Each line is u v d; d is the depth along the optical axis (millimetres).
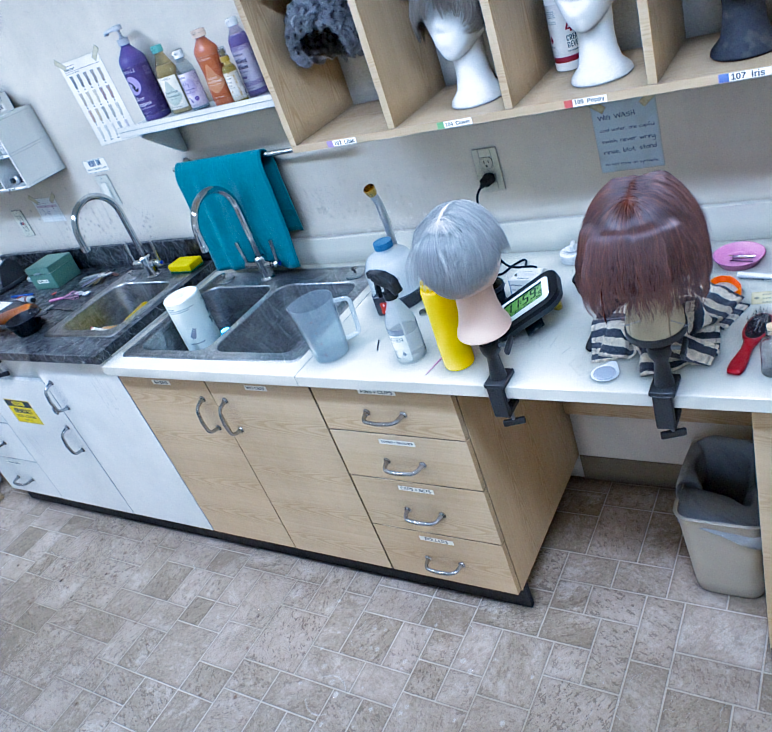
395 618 2212
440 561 2095
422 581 2283
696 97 1600
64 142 2638
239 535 2581
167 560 2757
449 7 1475
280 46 1741
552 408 2194
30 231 3068
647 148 1712
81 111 2502
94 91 2416
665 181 1138
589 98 1409
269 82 1721
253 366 1944
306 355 1905
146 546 2866
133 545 2896
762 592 1905
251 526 2497
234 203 2277
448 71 1812
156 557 2792
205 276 2592
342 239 2285
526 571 2052
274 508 2354
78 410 2566
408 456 1869
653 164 1728
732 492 2070
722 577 1903
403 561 2186
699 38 1501
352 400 1835
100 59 2319
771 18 1445
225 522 2569
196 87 2078
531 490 2070
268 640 2291
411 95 1702
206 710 2145
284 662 2202
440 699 1947
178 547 2801
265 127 2184
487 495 1837
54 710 2320
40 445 2907
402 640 2139
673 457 2234
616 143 1738
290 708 2064
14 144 2550
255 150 2179
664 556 2104
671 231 1102
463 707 1909
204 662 2296
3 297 3044
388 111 1629
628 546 2171
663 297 1130
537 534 2115
